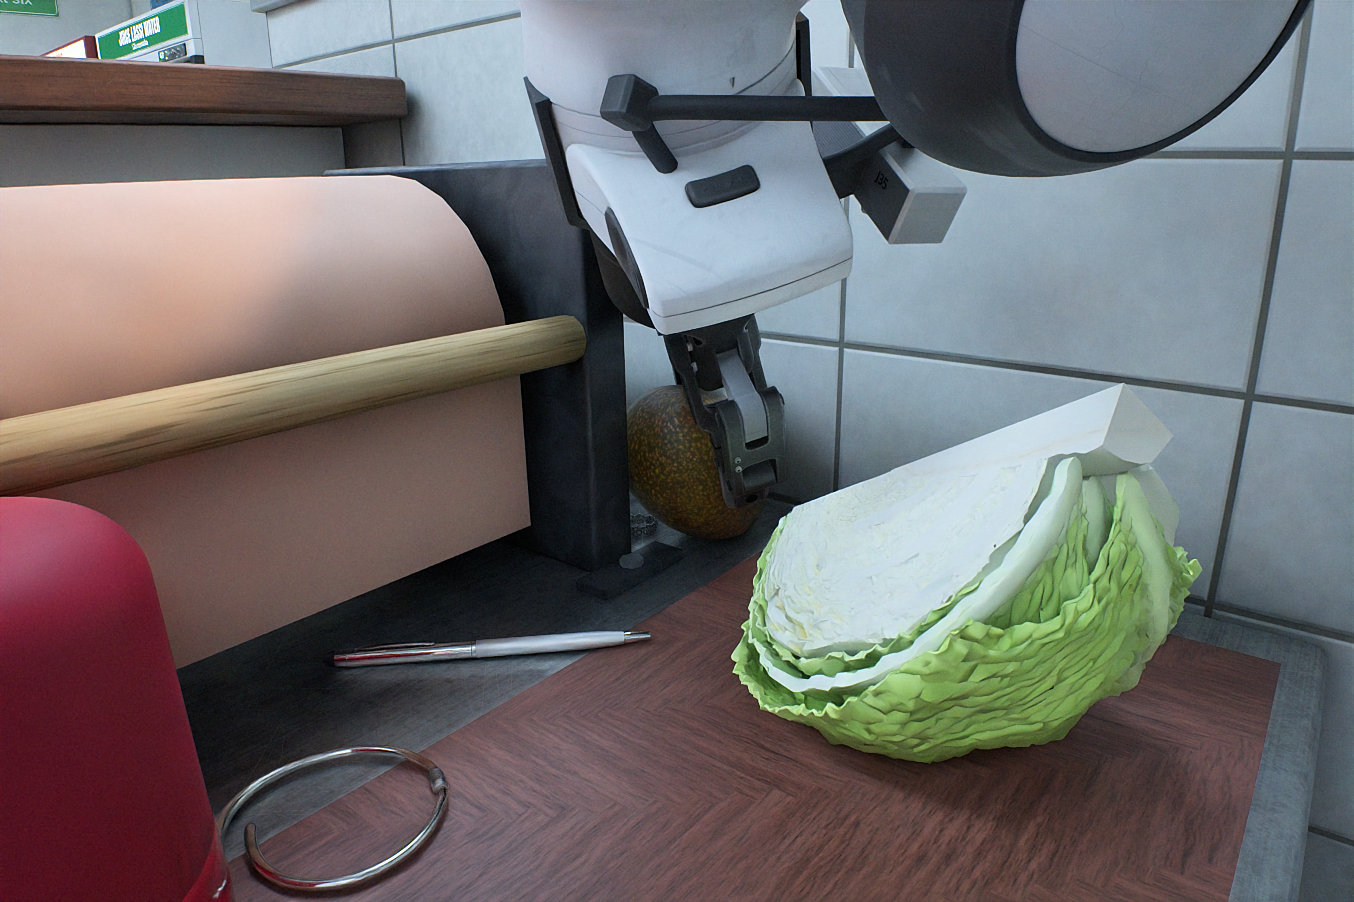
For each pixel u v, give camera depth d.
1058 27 0.152
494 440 0.389
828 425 0.497
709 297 0.246
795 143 0.258
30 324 0.259
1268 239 0.341
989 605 0.217
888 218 0.311
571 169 0.271
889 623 0.245
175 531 0.285
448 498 0.374
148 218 0.305
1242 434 0.364
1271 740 0.293
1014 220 0.403
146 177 0.599
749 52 0.244
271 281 0.321
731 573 0.430
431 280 0.373
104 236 0.289
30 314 0.260
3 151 0.527
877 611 0.254
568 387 0.405
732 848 0.251
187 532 0.288
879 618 0.248
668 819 0.264
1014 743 0.257
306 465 0.319
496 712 0.319
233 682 0.339
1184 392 0.375
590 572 0.435
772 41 0.248
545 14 0.236
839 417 0.491
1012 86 0.163
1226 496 0.374
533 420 0.427
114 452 0.245
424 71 0.642
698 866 0.245
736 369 0.341
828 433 0.498
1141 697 0.320
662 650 0.360
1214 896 0.227
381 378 0.311
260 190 0.353
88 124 0.564
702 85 0.242
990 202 0.408
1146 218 0.368
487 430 0.385
